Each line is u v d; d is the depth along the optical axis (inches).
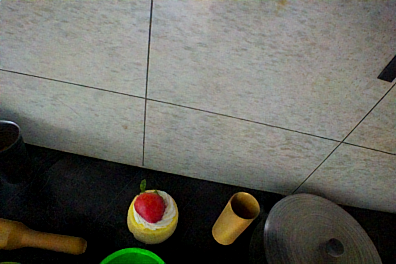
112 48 10.48
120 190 15.32
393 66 9.47
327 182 16.35
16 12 9.51
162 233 12.65
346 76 10.30
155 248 13.26
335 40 9.19
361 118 11.93
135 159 16.50
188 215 15.09
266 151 14.57
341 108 11.62
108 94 12.47
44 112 13.93
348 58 9.68
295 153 14.44
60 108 13.56
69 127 14.72
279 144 14.00
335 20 8.63
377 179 15.58
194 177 17.40
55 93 12.74
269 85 11.13
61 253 12.02
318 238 12.62
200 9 8.92
